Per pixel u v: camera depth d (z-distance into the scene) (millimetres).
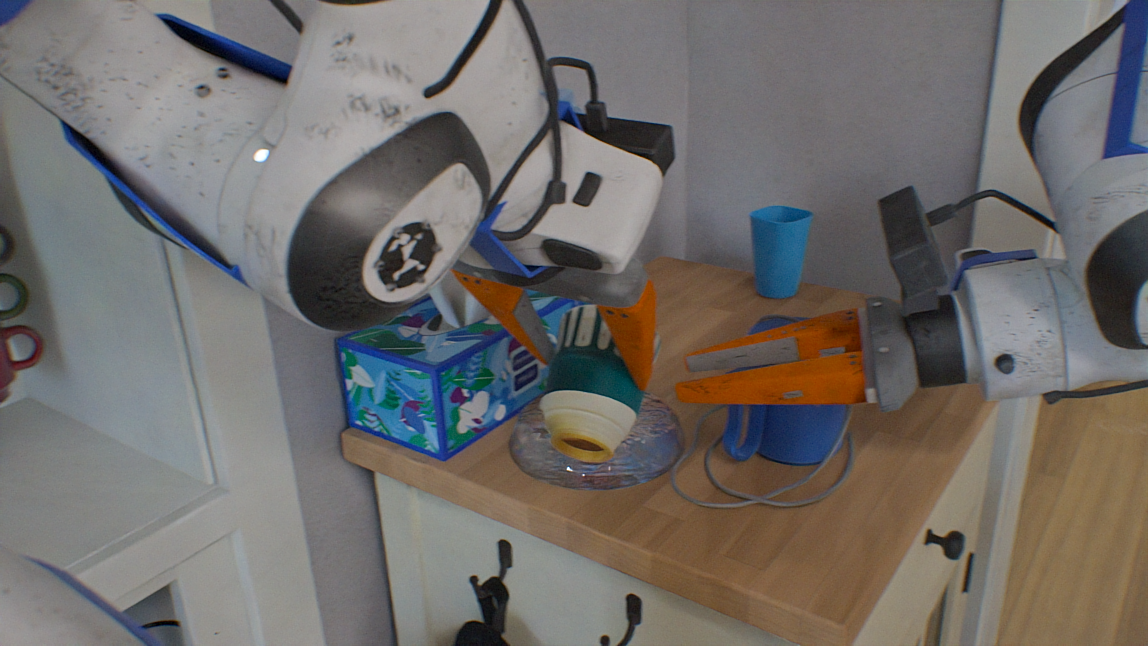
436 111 401
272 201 381
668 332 1032
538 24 980
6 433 852
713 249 1331
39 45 366
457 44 394
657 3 1161
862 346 637
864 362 613
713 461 781
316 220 376
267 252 386
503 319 659
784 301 1105
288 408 809
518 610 828
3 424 869
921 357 600
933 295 599
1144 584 1907
